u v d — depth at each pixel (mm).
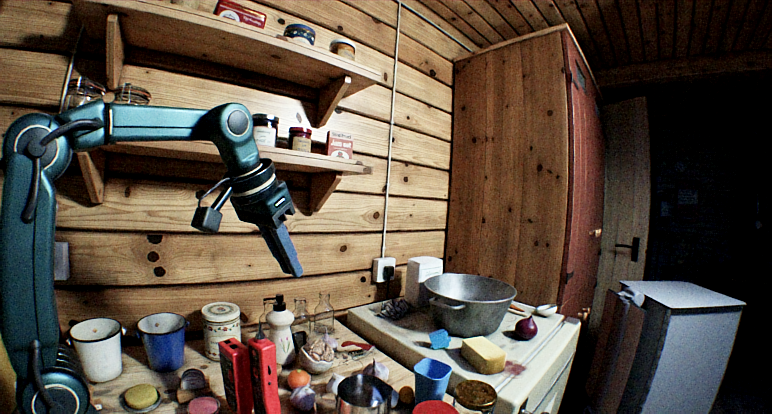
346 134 808
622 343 872
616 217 1488
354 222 950
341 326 822
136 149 438
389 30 1020
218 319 537
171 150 448
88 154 364
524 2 1016
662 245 2105
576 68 971
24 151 118
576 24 1075
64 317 396
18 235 116
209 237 651
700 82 1171
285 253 372
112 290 486
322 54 637
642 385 758
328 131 792
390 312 805
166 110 239
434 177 1215
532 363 547
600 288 1538
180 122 256
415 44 1118
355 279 959
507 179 1051
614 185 1515
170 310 576
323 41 838
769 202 1286
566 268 847
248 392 379
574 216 868
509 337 681
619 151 1482
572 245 871
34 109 351
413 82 1114
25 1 280
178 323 526
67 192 417
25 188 121
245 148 297
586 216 1030
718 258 1538
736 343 1100
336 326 818
